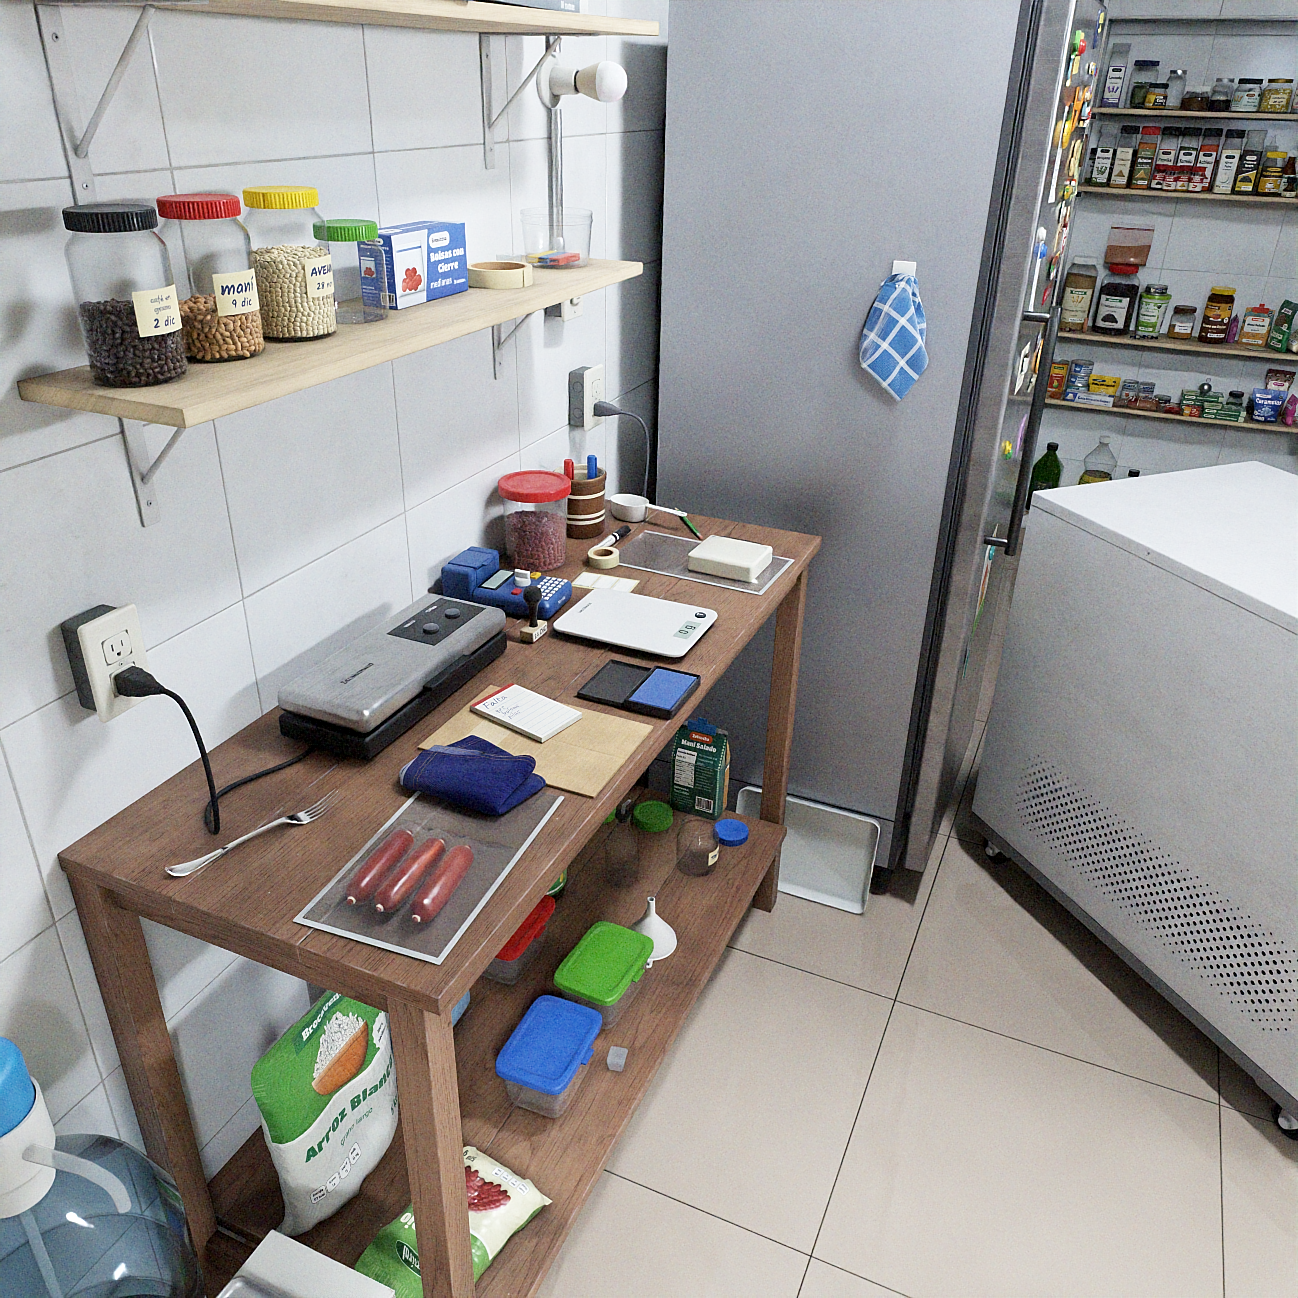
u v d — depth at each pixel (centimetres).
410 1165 117.3
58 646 115.2
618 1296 168.8
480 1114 168.1
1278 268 389.2
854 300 197.8
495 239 174.9
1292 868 180.6
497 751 136.3
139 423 118.1
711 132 195.8
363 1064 150.3
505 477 189.1
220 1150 158.3
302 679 140.3
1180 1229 180.3
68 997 126.3
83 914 123.8
